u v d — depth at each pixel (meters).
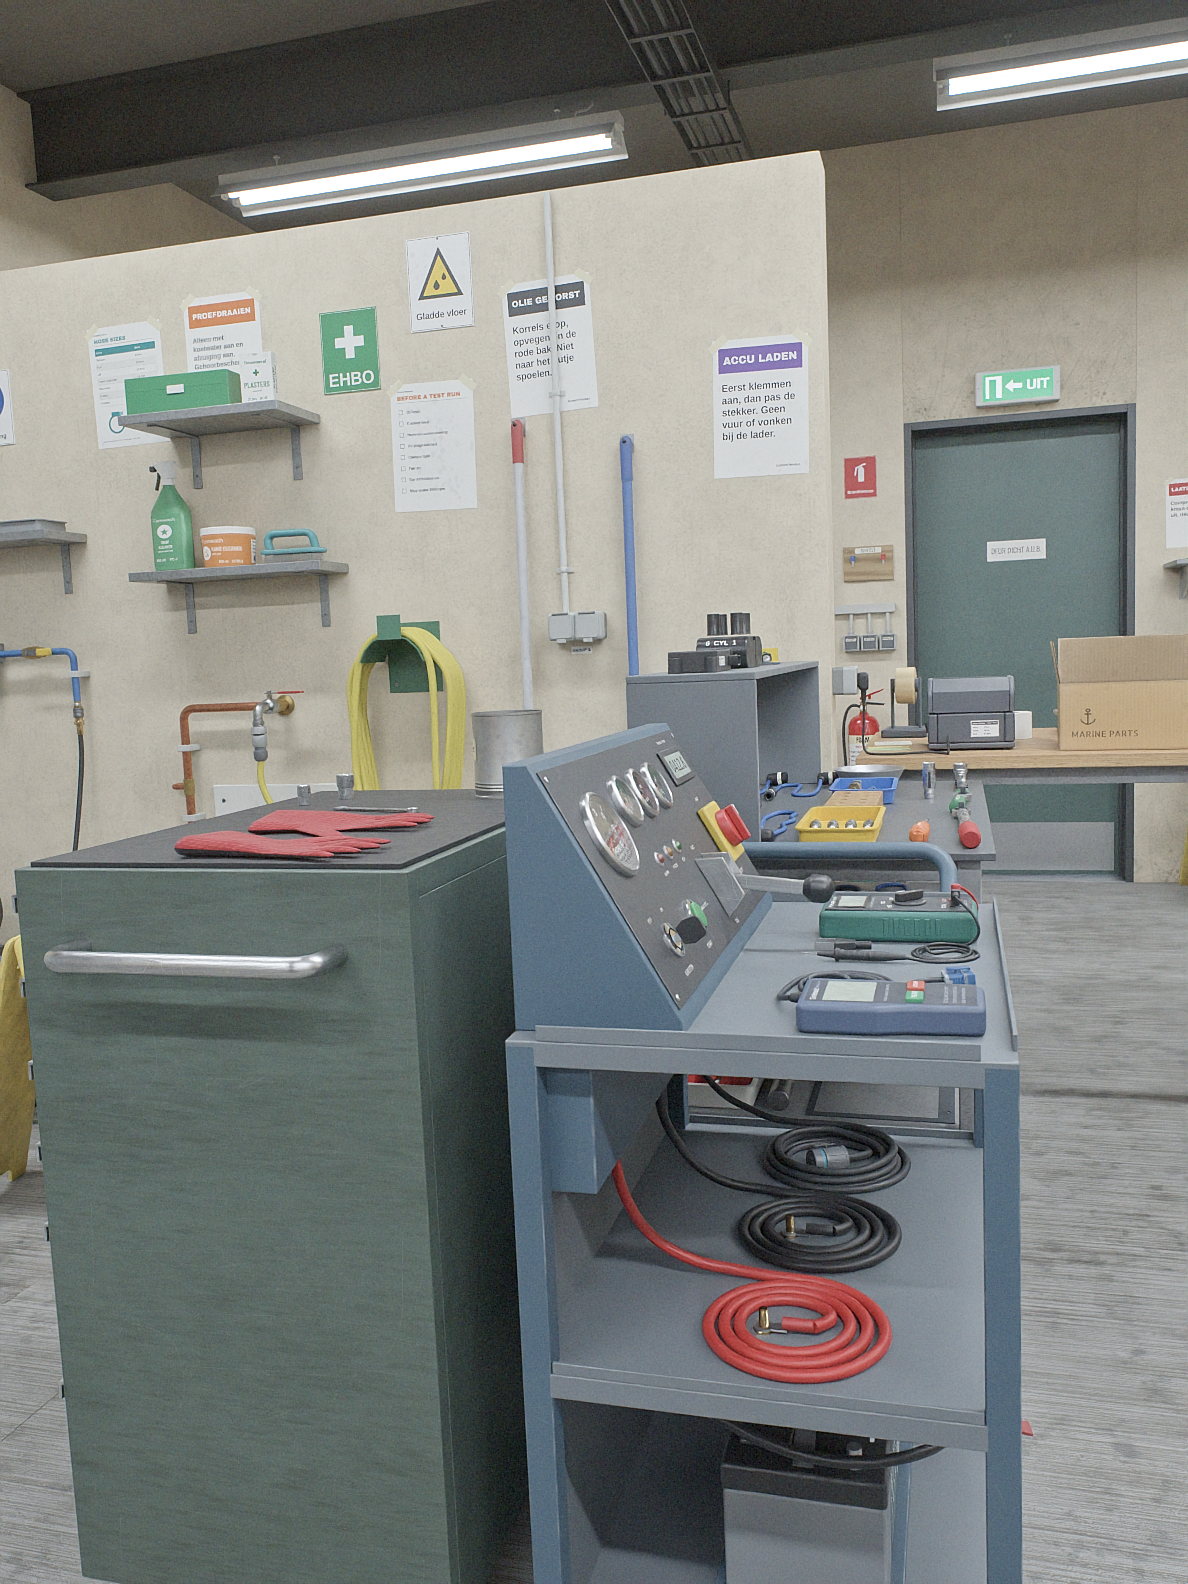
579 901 1.177
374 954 1.247
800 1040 1.105
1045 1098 3.153
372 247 2.969
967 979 1.285
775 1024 1.194
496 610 2.994
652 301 2.809
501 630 2.997
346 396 3.031
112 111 4.843
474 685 3.032
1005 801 6.046
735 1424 1.302
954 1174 1.621
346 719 3.133
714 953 1.358
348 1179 1.286
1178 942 4.656
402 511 3.027
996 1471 1.104
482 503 2.972
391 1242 1.281
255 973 1.205
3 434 3.298
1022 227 5.592
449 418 2.968
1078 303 5.568
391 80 4.535
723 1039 1.124
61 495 3.276
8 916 3.481
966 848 1.844
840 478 5.929
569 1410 1.345
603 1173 1.230
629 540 2.856
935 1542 1.447
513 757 1.752
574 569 2.931
